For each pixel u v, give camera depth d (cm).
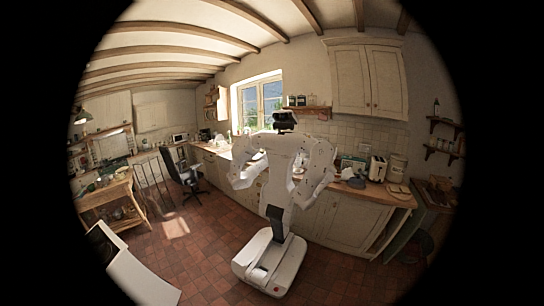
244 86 224.7
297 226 125.6
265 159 90.0
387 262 53.6
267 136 66.4
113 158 161.3
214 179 232.5
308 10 60.1
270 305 51.2
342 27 78.7
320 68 117.9
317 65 118.7
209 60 175.5
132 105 190.9
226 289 65.0
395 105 60.5
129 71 92.9
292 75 142.9
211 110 261.7
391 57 47.1
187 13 51.2
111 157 155.5
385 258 59.5
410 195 49.0
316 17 73.8
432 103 40.1
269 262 79.0
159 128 254.4
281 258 73.6
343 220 88.5
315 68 121.6
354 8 39.7
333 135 131.3
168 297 29.6
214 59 176.1
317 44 107.7
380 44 47.9
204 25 79.3
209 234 134.2
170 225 133.8
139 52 64.1
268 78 184.3
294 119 62.6
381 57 53.8
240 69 196.4
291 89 150.0
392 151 88.2
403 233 52.9
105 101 101.8
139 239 85.9
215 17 70.9
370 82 70.4
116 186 71.6
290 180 69.3
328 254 99.2
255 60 171.1
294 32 110.5
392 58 46.9
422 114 53.8
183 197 208.9
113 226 63.5
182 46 105.7
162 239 104.5
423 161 60.6
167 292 32.6
